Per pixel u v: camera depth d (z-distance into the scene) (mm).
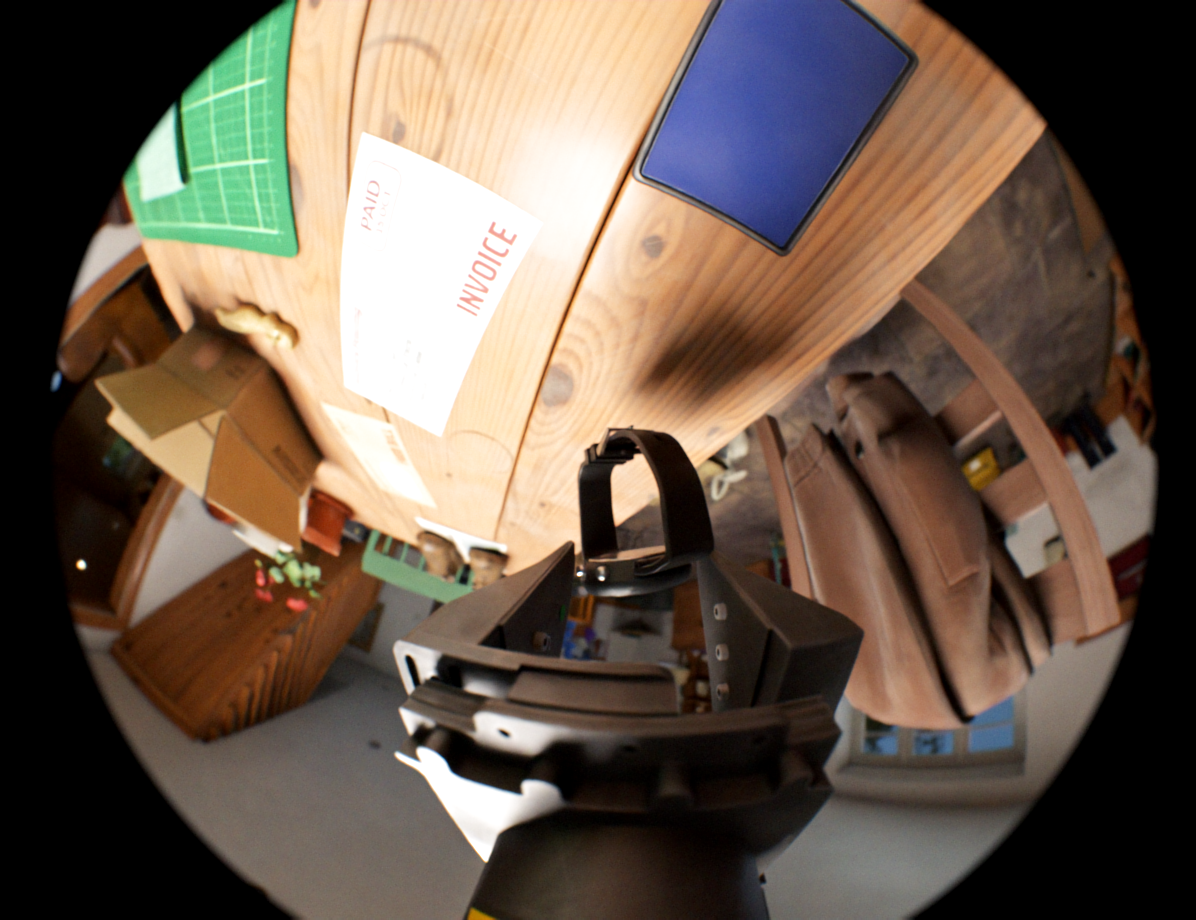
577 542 452
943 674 120
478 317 156
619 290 136
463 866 496
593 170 90
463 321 159
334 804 517
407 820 673
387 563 800
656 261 120
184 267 85
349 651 2988
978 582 124
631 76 56
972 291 455
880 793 772
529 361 181
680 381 177
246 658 796
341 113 53
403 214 103
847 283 104
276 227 91
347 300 145
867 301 107
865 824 572
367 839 420
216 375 154
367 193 91
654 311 142
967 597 126
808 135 54
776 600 66
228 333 164
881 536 225
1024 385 552
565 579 112
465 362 186
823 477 342
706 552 102
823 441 350
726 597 83
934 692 112
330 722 1233
